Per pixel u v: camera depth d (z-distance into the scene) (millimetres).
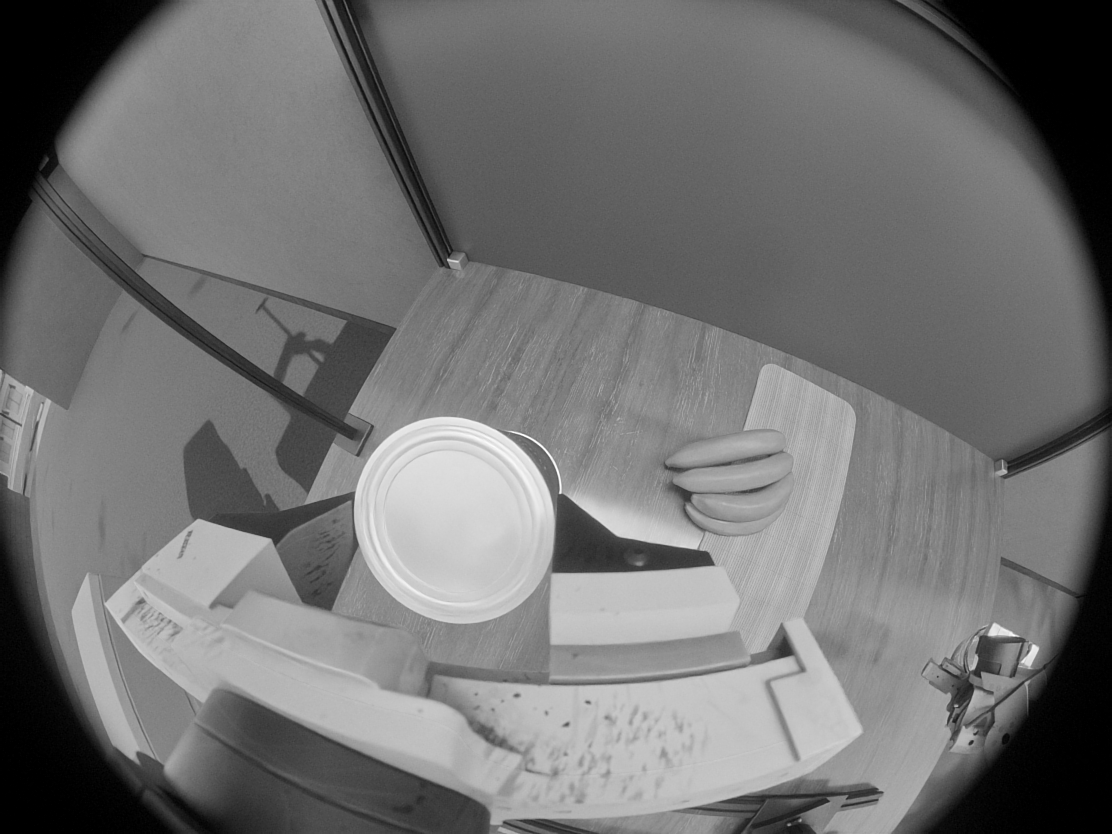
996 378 273
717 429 506
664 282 532
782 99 210
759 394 514
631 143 337
